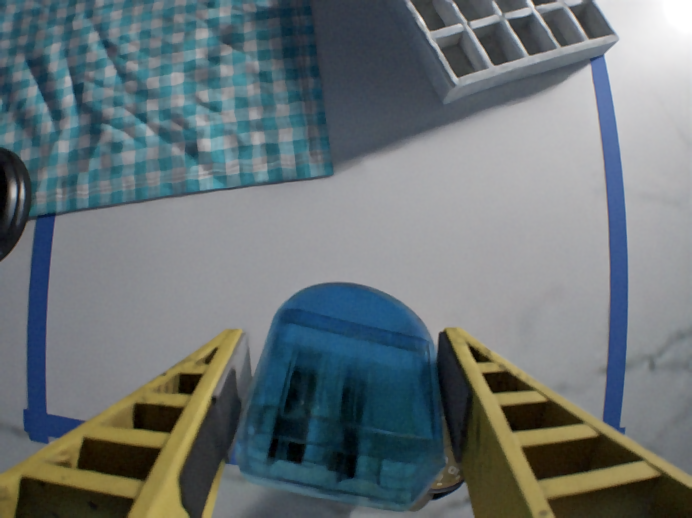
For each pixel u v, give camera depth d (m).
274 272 0.262
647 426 0.263
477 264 0.269
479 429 0.068
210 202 0.265
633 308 0.271
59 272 0.255
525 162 0.278
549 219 0.274
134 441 0.059
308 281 0.263
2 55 0.269
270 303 0.260
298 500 0.248
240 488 0.247
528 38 0.283
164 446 0.058
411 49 0.283
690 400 0.266
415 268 0.267
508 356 0.264
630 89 0.290
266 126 0.271
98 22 0.274
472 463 0.070
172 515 0.051
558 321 0.267
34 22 0.273
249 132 0.270
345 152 0.272
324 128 0.272
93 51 0.271
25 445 0.241
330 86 0.277
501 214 0.273
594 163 0.281
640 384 0.266
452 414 0.083
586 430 0.059
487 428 0.064
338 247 0.266
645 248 0.276
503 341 0.264
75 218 0.260
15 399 0.244
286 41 0.278
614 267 0.273
